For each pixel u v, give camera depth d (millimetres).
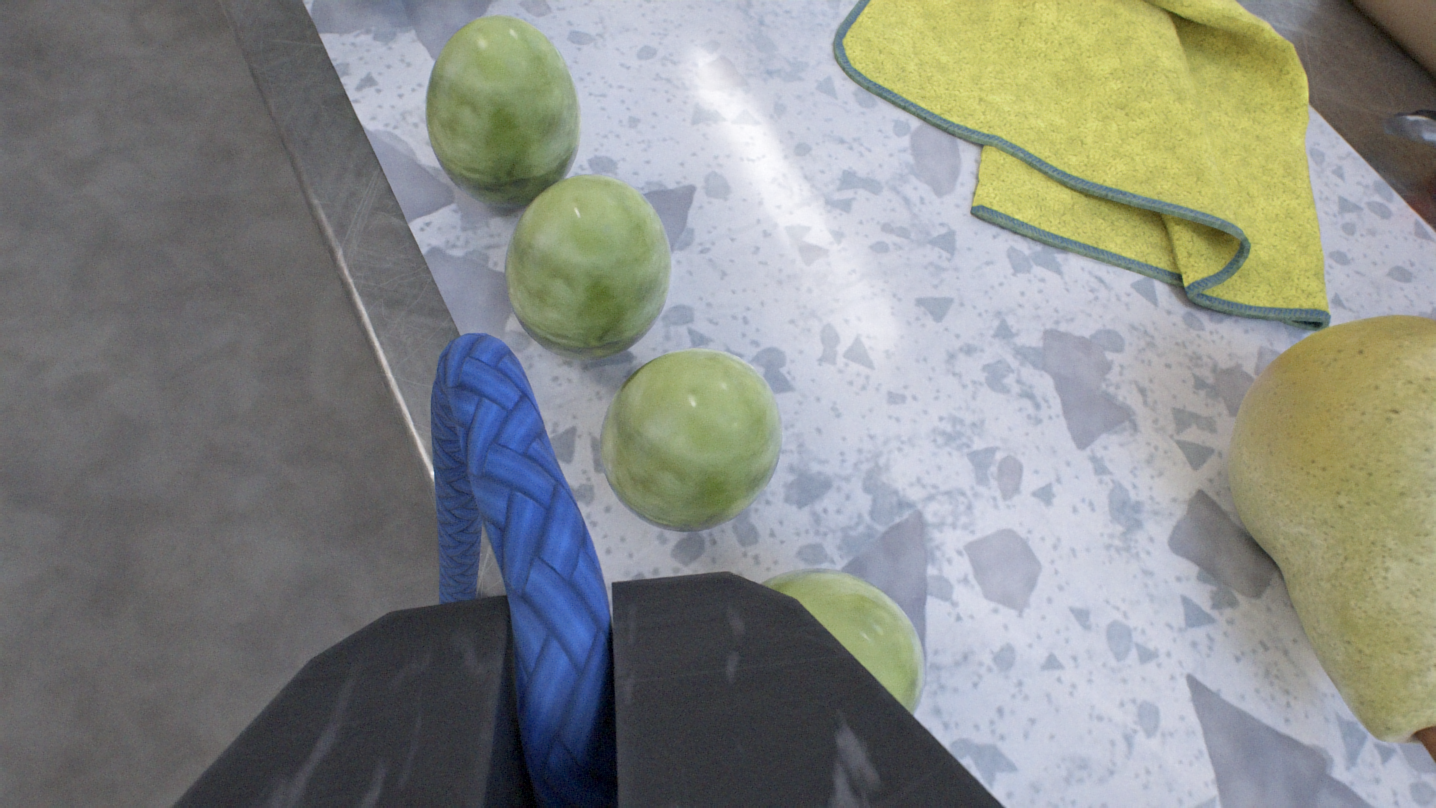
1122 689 208
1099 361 251
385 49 260
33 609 899
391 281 227
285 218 1151
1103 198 278
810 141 271
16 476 954
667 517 176
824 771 52
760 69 281
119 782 845
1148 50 292
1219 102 306
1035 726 201
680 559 205
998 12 302
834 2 302
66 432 983
